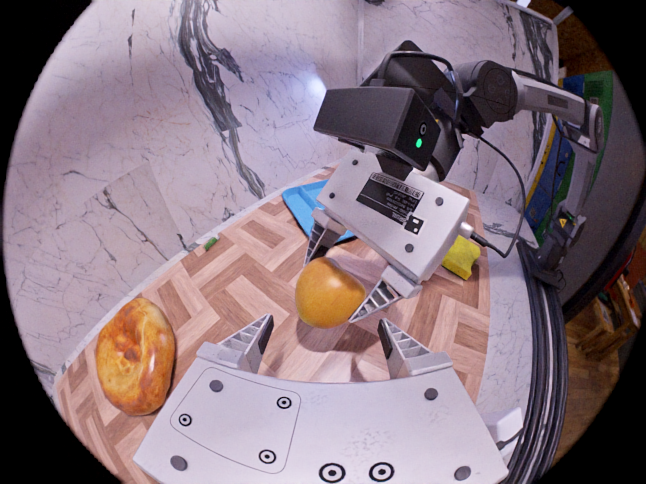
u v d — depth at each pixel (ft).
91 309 0.444
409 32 1.393
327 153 2.412
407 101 0.203
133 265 0.796
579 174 0.351
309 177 2.162
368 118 0.254
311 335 0.773
